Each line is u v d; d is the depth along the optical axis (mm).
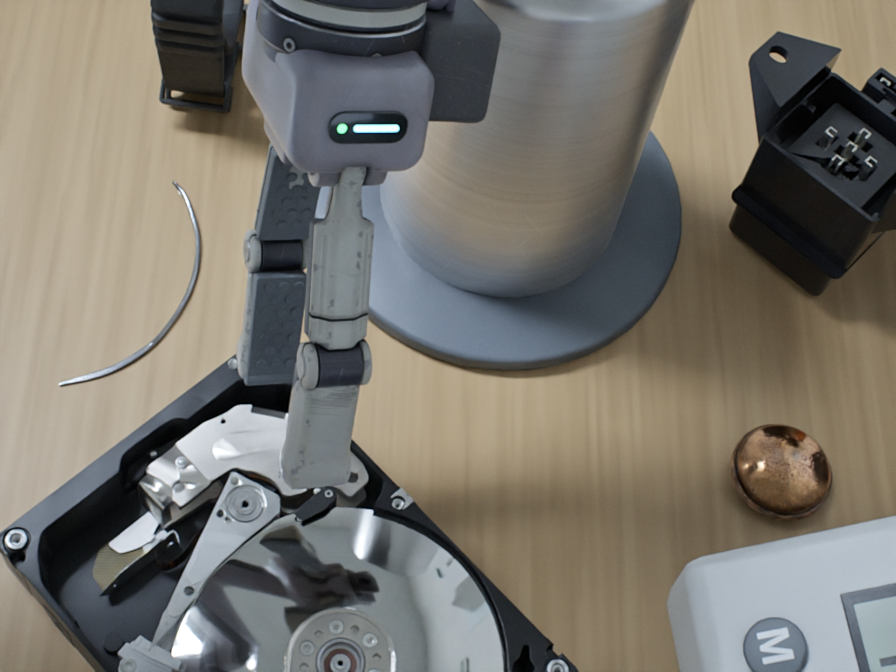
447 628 444
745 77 584
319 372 370
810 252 521
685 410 511
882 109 515
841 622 422
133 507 472
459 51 360
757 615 429
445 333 508
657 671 467
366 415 500
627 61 411
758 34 595
